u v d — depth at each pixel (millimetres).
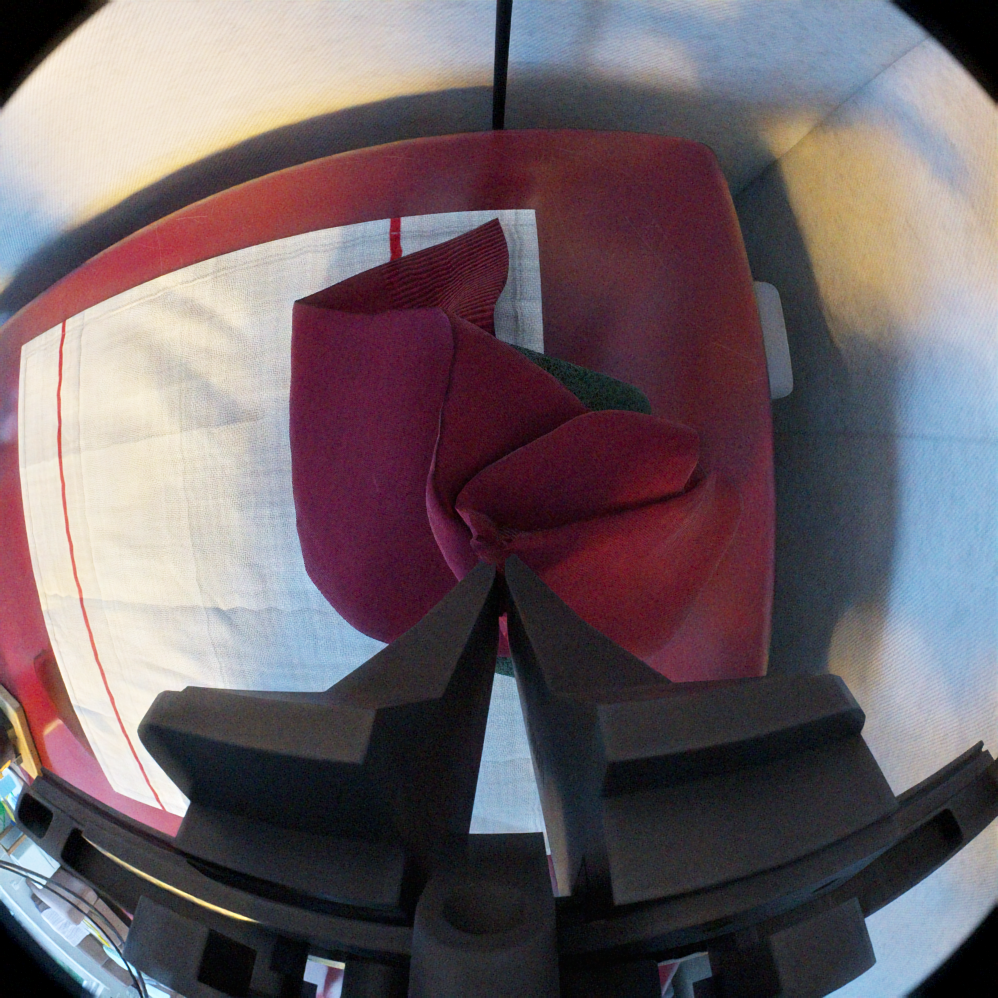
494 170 146
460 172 146
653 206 149
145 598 164
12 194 85
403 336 120
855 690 220
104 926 1158
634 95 169
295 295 149
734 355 159
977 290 99
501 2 86
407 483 124
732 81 140
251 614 166
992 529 115
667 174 147
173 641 167
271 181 143
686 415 161
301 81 131
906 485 179
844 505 238
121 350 148
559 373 125
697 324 157
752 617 173
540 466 112
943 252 112
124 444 154
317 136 182
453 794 62
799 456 285
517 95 173
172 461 156
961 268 104
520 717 174
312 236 147
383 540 128
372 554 129
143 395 152
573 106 184
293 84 132
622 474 111
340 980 218
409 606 130
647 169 147
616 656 64
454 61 140
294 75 125
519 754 177
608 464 111
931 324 137
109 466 155
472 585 92
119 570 162
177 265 146
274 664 169
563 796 53
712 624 173
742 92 148
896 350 169
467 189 147
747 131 186
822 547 266
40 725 178
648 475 112
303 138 180
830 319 220
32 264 160
